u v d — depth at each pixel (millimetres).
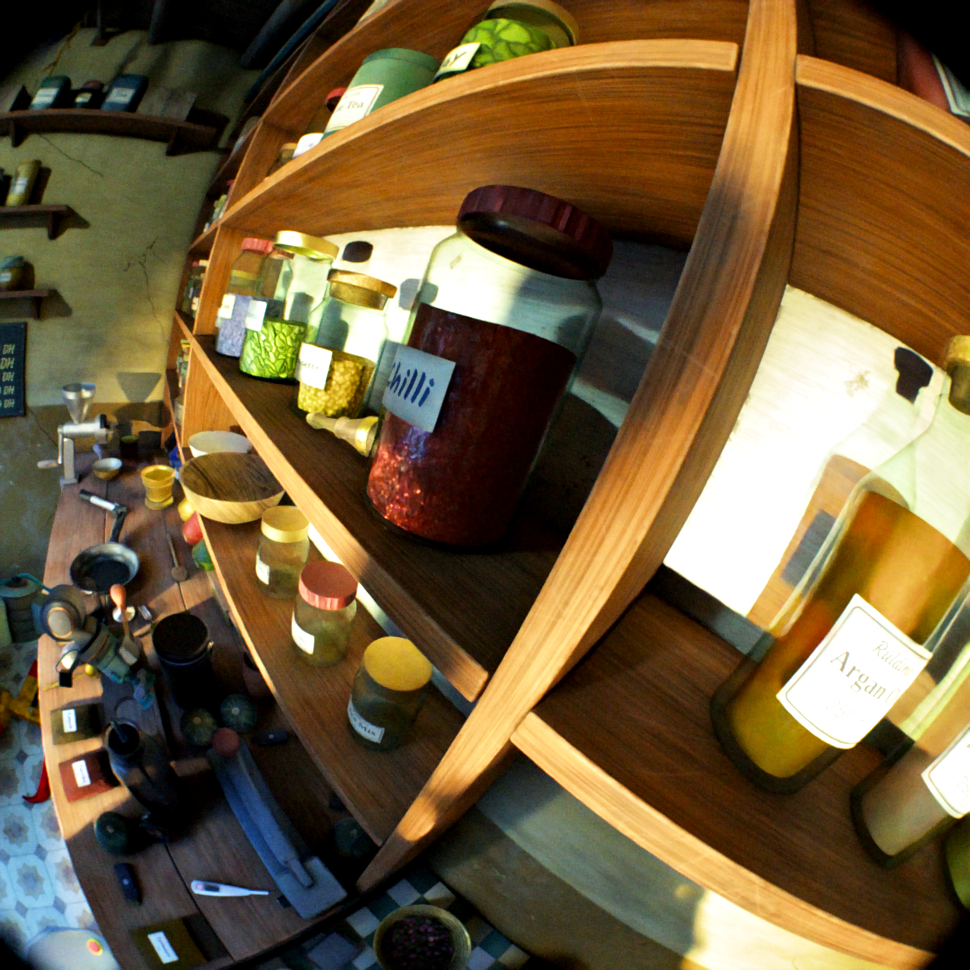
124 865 200
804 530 173
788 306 160
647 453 90
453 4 134
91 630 322
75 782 247
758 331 106
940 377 97
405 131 151
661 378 85
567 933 314
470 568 190
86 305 738
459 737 147
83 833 196
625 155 121
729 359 75
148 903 176
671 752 113
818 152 53
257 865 330
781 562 183
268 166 465
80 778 259
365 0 210
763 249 62
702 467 135
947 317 64
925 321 81
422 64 193
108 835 210
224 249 514
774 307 131
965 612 90
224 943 188
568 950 313
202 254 968
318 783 507
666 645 182
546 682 116
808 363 159
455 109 121
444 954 336
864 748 124
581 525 104
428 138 156
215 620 718
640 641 178
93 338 823
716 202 65
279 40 481
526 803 344
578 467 271
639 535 94
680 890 220
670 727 125
